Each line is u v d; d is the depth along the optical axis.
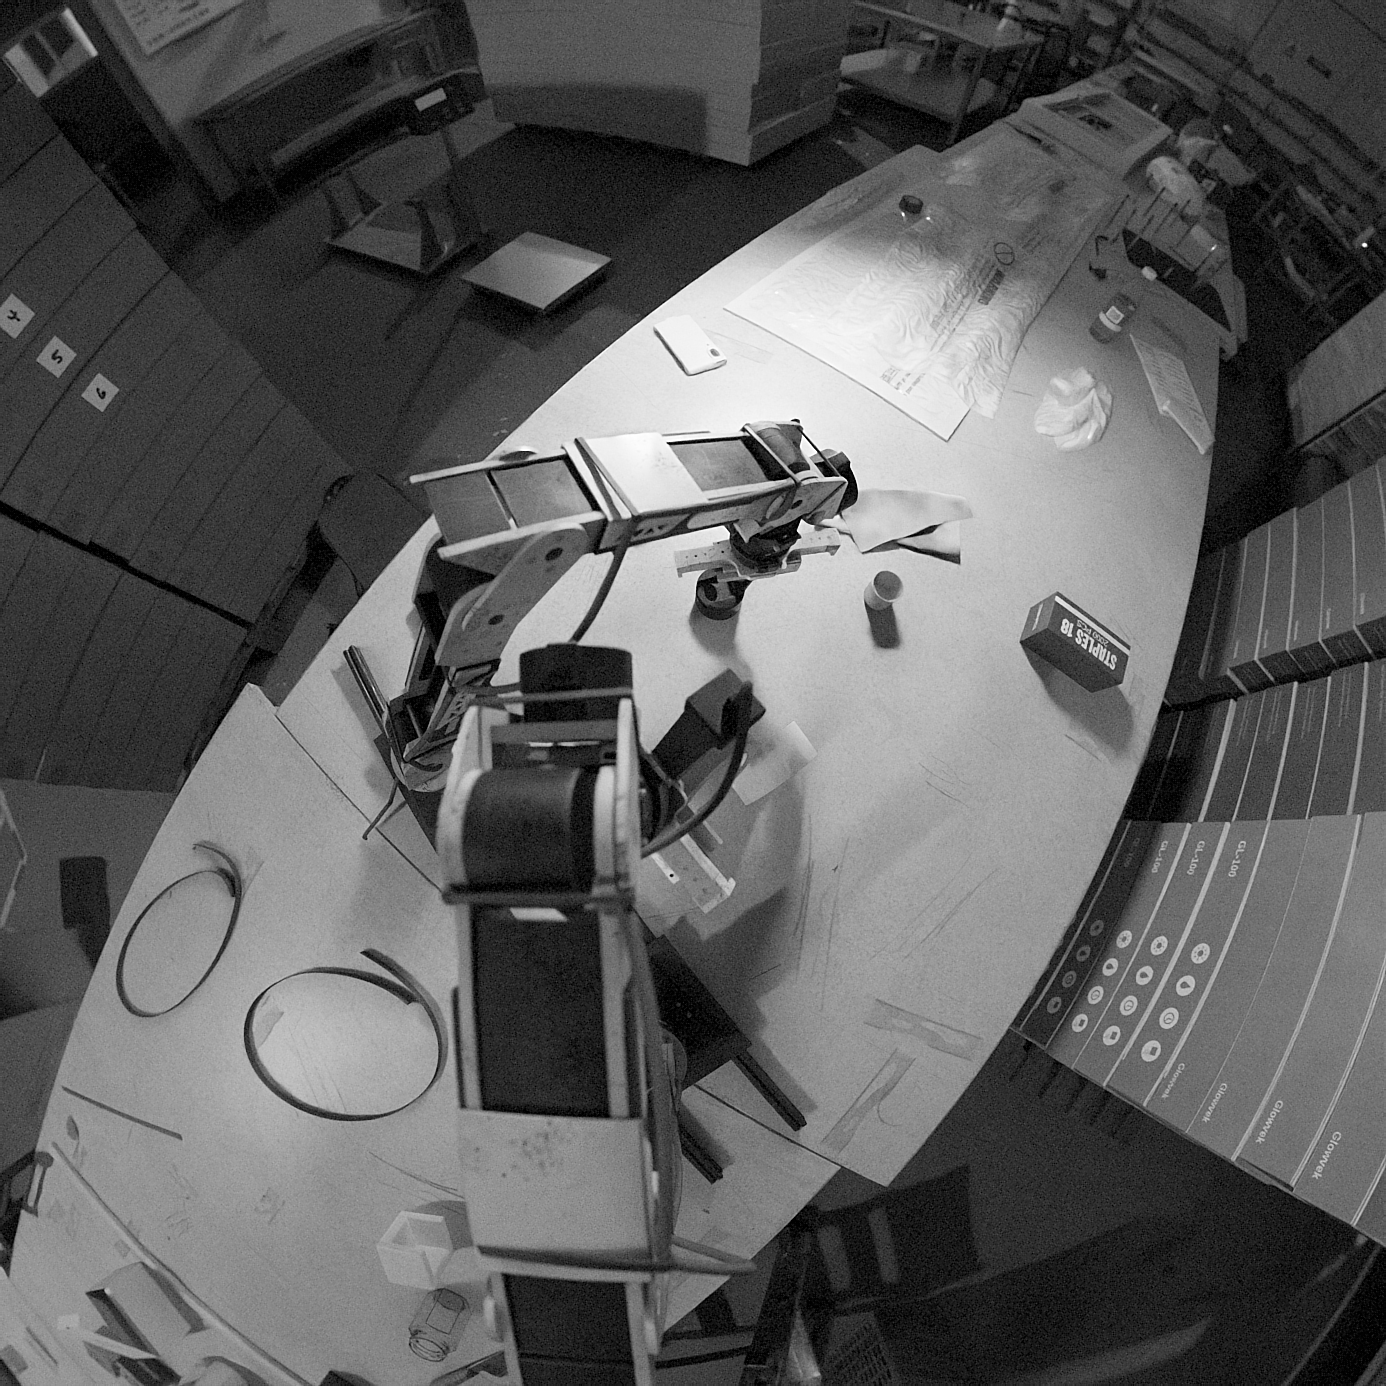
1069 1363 0.816
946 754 0.654
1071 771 0.648
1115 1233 0.981
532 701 0.206
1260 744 0.719
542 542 0.259
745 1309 0.987
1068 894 0.610
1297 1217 0.852
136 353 0.614
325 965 0.581
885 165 1.005
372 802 0.633
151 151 2.575
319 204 2.076
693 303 0.829
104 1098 0.488
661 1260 0.122
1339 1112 0.214
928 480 0.746
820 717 0.663
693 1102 0.555
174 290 0.612
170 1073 0.519
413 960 0.589
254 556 1.195
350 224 1.896
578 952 0.164
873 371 0.788
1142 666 0.685
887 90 2.086
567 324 1.713
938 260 0.865
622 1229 0.128
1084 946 0.789
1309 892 0.407
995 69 3.046
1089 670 0.633
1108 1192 1.032
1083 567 0.721
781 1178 0.527
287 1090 0.533
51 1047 1.043
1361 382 1.134
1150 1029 0.537
